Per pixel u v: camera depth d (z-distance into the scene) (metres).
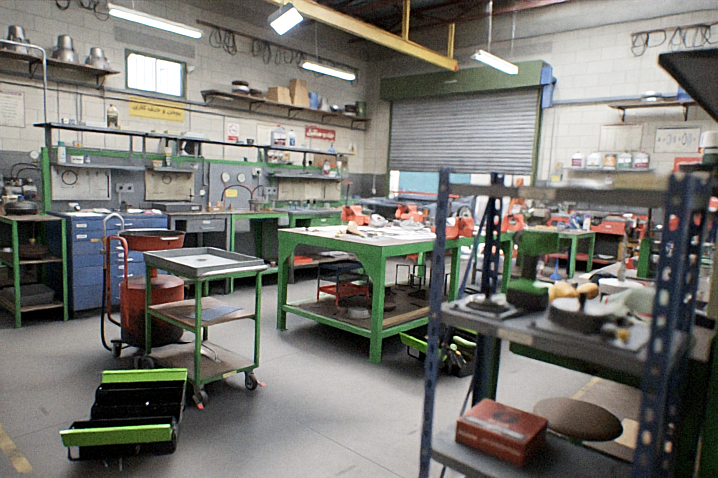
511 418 1.460
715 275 1.285
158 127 7.805
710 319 1.546
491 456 1.376
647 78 7.639
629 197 1.035
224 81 8.582
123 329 3.251
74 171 4.615
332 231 4.160
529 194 1.174
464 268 7.741
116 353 3.393
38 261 3.982
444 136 9.971
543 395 3.134
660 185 1.089
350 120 11.053
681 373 1.273
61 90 6.705
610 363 1.079
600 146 8.134
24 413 2.593
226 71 8.588
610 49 7.955
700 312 1.582
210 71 8.362
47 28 6.533
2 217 3.998
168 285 3.257
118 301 4.457
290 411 2.757
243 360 3.026
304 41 9.784
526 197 1.178
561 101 8.456
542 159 8.778
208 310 2.981
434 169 10.183
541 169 8.801
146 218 4.953
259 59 9.066
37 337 3.738
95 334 3.867
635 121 7.783
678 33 7.342
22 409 2.634
